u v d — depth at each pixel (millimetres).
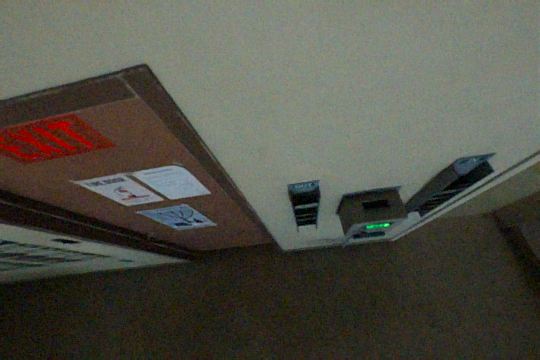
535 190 1999
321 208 1049
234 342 1903
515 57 383
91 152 685
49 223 993
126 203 1052
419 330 1704
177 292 2195
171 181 892
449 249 1915
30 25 283
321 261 2070
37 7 266
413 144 608
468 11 309
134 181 869
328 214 1147
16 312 2432
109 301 2287
